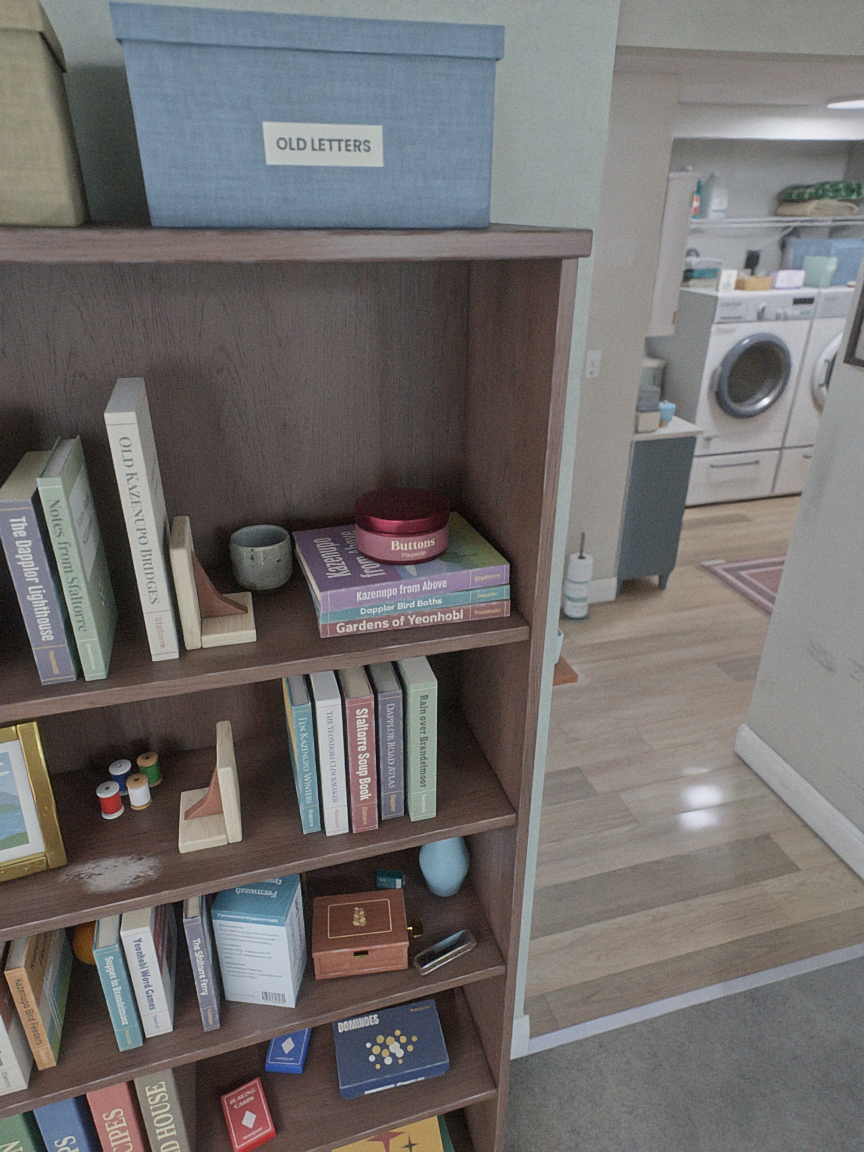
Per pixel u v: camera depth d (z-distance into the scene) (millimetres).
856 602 2167
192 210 640
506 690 1004
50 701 759
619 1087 1729
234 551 933
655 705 3021
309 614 912
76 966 1162
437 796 1053
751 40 1604
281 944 1041
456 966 1160
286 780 1081
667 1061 1782
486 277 893
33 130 587
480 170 673
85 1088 1014
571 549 3629
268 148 631
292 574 1010
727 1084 1739
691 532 4618
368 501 908
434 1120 1492
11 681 784
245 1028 1075
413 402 1003
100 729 1084
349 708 900
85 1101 1092
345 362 955
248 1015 1092
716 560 4251
